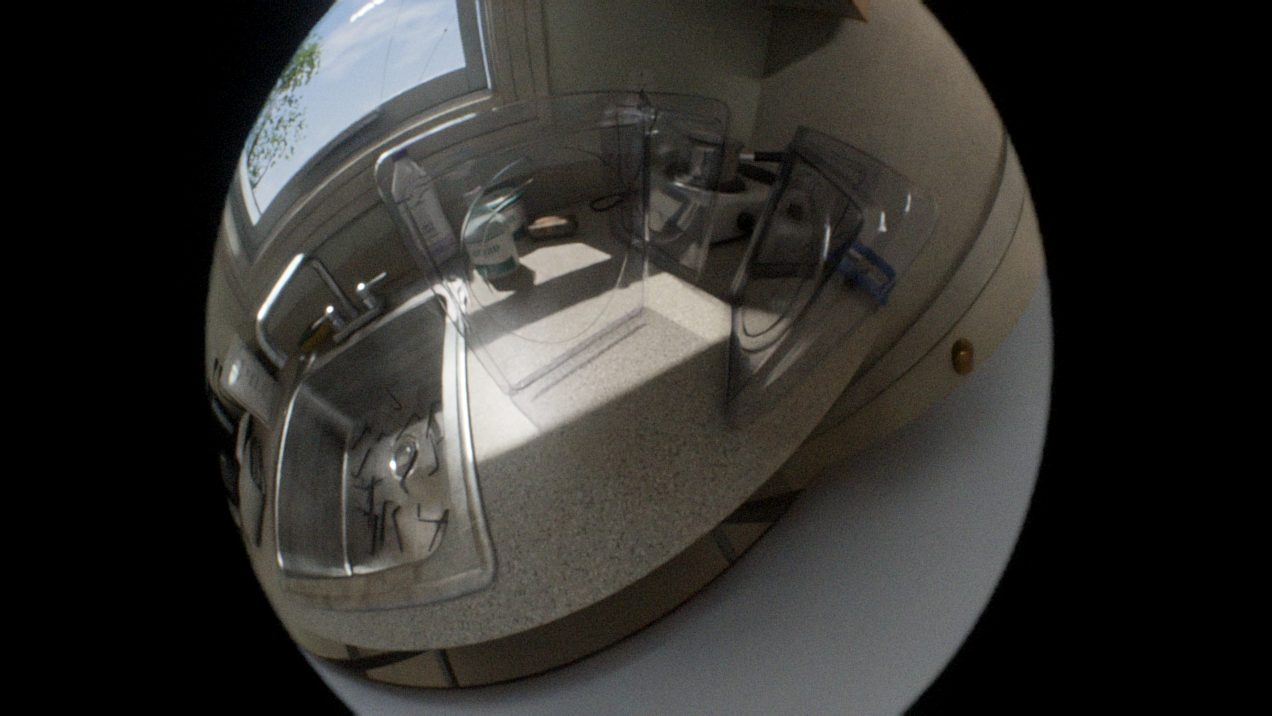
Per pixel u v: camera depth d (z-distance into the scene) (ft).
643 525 0.557
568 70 1.008
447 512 0.948
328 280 0.700
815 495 0.729
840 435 2.042
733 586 0.580
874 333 0.957
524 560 0.489
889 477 0.397
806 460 2.622
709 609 0.533
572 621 2.126
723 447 0.675
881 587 0.177
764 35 1.094
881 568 0.210
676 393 0.783
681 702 0.224
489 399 0.757
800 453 2.709
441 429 1.213
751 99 1.583
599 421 0.727
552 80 1.016
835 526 0.457
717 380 0.810
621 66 1.104
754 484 0.605
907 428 0.464
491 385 0.788
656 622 0.652
